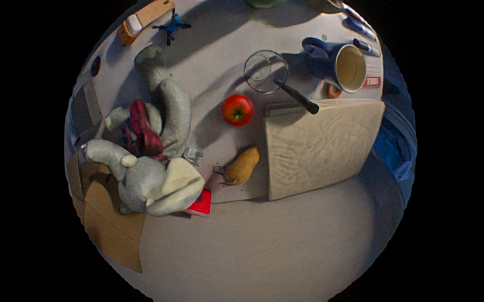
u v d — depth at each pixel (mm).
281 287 223
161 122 201
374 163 462
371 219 284
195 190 145
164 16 142
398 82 763
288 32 183
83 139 257
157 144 169
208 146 321
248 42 196
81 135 246
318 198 429
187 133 205
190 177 192
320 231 334
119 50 156
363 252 204
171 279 254
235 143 322
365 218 300
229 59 213
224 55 208
